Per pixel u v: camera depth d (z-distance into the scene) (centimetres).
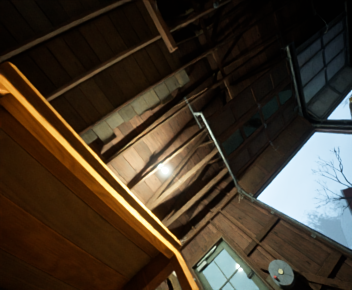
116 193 54.3
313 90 397.7
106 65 203.9
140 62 230.8
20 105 35.9
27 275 50.9
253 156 336.6
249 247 245.8
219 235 286.6
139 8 215.5
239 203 330.0
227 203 342.5
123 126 270.7
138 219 55.4
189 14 397.1
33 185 47.1
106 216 59.0
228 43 435.8
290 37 447.5
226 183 400.6
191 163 382.2
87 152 52.0
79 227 55.5
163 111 330.9
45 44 180.5
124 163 269.3
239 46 442.2
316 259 193.6
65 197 51.7
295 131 366.9
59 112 200.1
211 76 433.7
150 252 71.1
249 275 216.3
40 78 184.9
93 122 219.9
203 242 301.2
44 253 52.0
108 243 61.4
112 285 65.9
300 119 379.3
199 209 378.0
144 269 69.9
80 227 55.6
